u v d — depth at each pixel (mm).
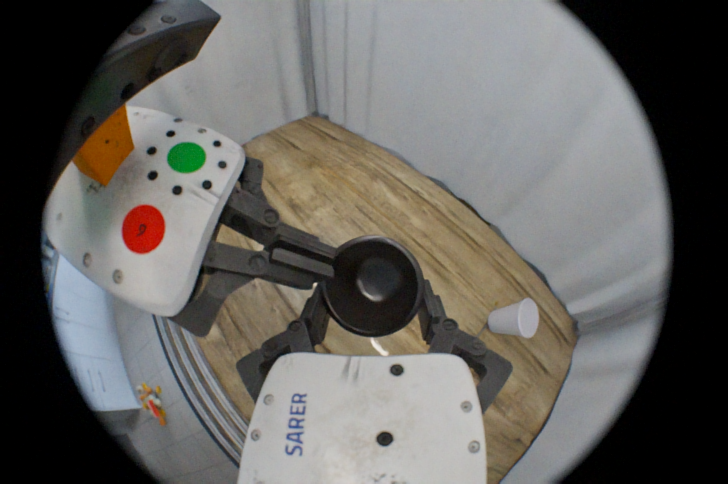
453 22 205
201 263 64
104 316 685
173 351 287
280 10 322
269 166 617
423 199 565
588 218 245
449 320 102
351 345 363
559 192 292
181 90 341
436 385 60
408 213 535
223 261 73
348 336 372
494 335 369
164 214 51
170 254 51
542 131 251
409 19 266
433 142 508
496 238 511
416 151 589
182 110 394
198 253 62
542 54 133
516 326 284
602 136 129
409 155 634
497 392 58
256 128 705
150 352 826
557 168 275
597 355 200
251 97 575
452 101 377
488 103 320
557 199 304
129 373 637
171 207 54
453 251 481
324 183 578
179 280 52
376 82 489
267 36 393
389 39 344
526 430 213
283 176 591
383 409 54
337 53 490
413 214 534
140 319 938
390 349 361
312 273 106
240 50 380
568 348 318
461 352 95
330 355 82
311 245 106
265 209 95
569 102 155
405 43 336
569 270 351
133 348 781
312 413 53
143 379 673
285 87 645
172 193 54
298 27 424
